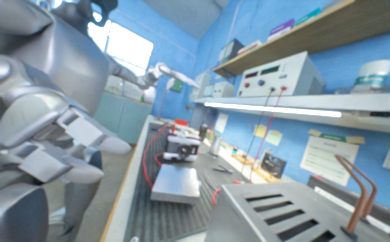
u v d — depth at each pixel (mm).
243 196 113
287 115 502
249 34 1015
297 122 533
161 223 153
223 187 119
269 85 407
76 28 271
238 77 1011
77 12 282
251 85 485
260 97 416
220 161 446
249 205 103
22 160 126
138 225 143
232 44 886
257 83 438
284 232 91
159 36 2254
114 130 1746
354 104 219
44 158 128
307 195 159
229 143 901
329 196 280
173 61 2485
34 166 125
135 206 166
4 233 209
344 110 249
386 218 211
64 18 259
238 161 513
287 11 721
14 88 148
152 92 2406
